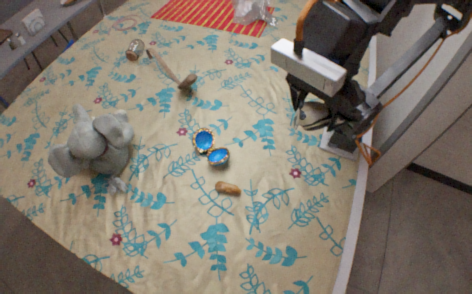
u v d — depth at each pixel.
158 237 0.578
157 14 1.128
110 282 1.238
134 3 1.211
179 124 0.763
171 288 0.515
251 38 1.015
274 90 0.848
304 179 0.668
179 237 0.580
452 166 1.422
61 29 2.656
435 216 1.451
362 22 0.265
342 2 0.313
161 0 1.219
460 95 0.776
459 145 1.270
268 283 0.525
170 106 0.803
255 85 0.859
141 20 1.105
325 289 0.515
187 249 0.565
